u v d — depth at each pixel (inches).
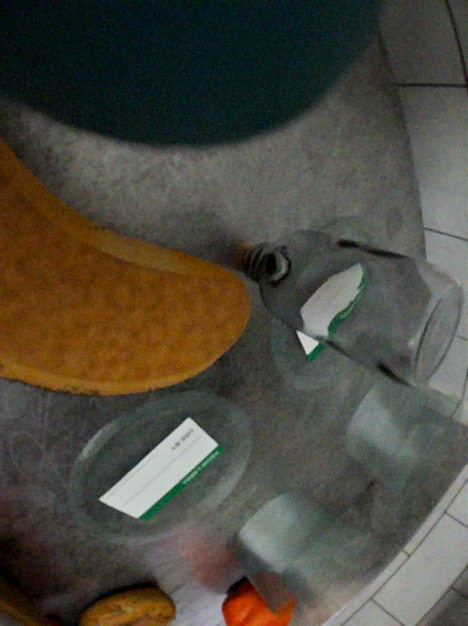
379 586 13.63
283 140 6.25
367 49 6.56
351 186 7.81
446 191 10.91
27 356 3.13
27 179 2.95
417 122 9.81
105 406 6.07
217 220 6.09
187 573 10.04
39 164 4.08
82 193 4.60
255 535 11.55
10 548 5.68
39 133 3.90
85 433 6.00
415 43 7.54
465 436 16.15
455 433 16.58
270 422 9.17
